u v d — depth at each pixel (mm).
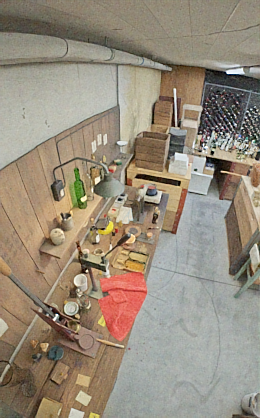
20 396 732
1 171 637
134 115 2247
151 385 1382
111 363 913
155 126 2654
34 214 888
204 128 3960
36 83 702
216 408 1173
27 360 889
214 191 3689
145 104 2651
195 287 2144
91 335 993
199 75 3088
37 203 893
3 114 604
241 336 1657
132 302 1198
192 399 1261
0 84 541
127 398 1299
